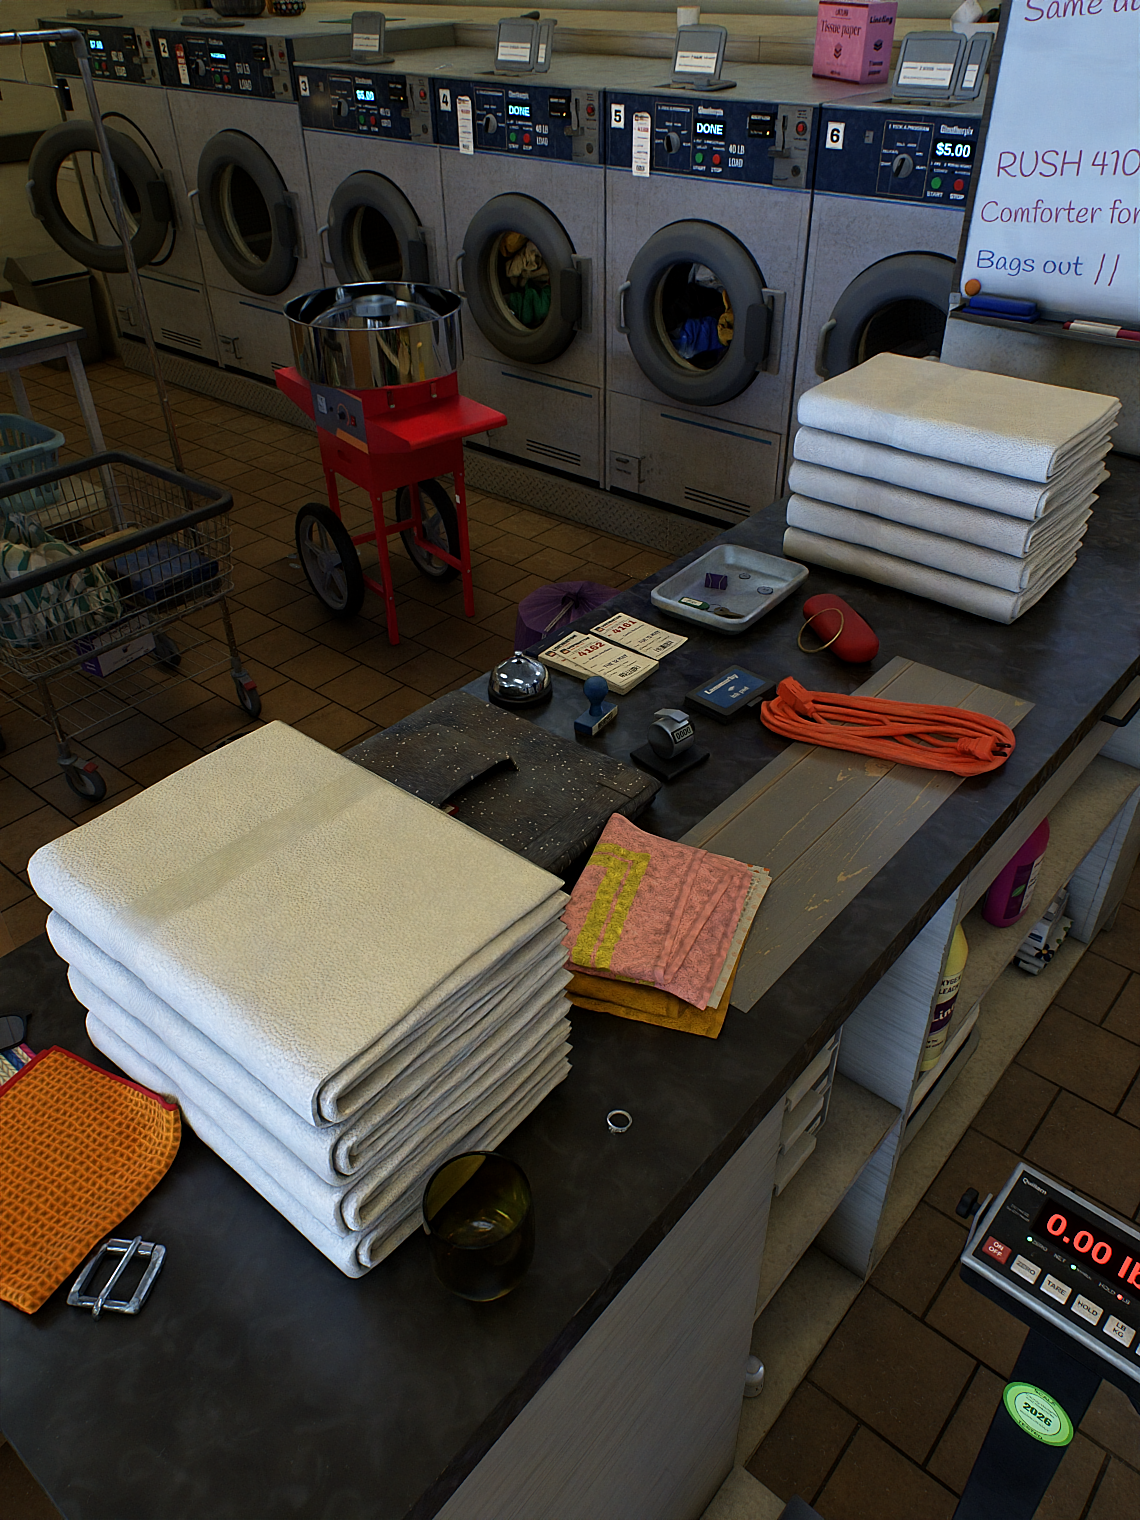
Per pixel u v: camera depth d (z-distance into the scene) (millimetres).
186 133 4970
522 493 4598
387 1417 762
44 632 2763
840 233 3273
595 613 1657
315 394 3453
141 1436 756
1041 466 1461
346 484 4816
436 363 3230
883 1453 1727
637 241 3727
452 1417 761
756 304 3496
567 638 1574
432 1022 778
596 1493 1085
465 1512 838
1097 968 2515
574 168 3757
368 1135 769
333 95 4307
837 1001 1048
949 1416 1769
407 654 3664
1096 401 1582
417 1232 868
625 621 1633
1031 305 2065
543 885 842
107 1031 968
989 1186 2085
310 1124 749
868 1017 1522
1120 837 2237
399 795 934
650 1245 888
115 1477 737
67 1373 790
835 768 1339
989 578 1577
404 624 3826
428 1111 813
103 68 5139
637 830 1197
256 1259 853
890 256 3208
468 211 4135
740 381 3666
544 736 1330
